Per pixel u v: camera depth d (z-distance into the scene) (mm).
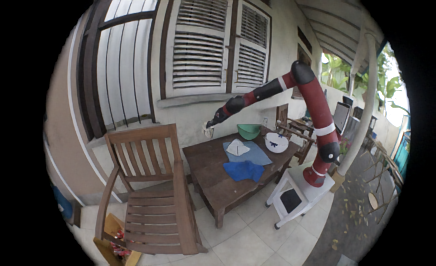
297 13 940
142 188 796
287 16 881
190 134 920
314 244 410
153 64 518
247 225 763
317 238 455
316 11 626
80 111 230
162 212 470
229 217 839
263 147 909
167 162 588
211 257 471
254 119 1355
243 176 609
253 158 765
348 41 668
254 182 585
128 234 243
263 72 1130
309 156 1706
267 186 1182
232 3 529
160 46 484
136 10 258
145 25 412
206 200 836
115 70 444
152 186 858
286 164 1052
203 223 759
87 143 319
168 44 510
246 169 666
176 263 352
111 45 299
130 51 459
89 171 359
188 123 867
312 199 444
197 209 882
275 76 1262
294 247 471
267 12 723
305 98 368
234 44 773
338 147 312
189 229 282
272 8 712
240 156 783
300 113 2482
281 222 635
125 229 267
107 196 248
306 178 590
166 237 339
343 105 355
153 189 875
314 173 549
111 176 360
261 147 908
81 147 283
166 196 582
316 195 461
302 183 568
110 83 448
